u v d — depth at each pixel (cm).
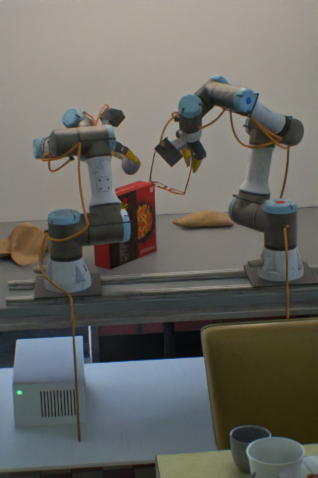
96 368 401.5
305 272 328.3
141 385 387.2
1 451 346.2
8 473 381.3
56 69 379.8
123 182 392.6
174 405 372.0
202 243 365.0
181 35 379.3
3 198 391.4
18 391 357.2
